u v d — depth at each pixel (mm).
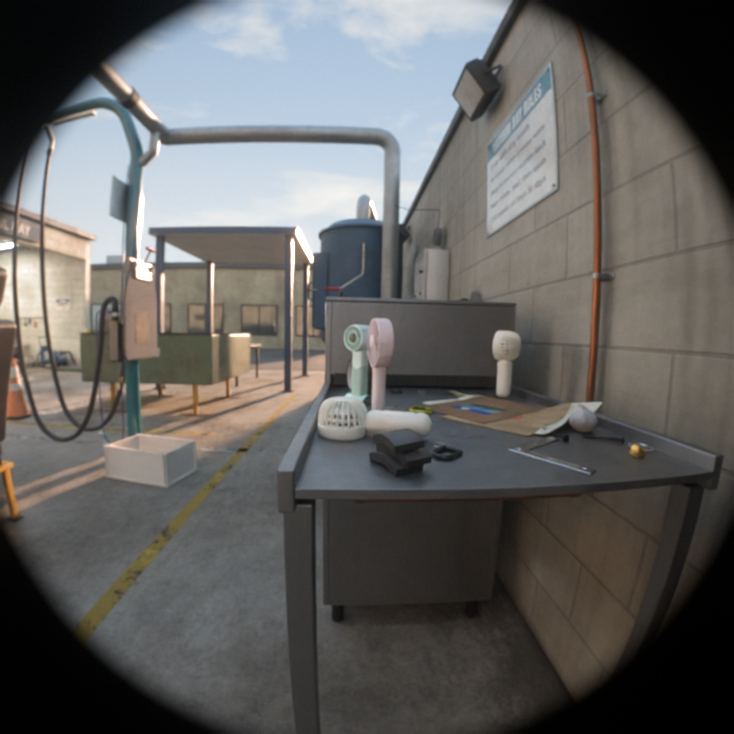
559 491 393
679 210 612
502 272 1503
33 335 8865
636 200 733
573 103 937
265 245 6570
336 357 1067
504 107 1425
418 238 3443
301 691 425
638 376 744
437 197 2678
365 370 836
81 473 2267
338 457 478
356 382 836
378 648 1062
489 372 1093
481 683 914
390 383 1077
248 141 2774
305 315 8252
